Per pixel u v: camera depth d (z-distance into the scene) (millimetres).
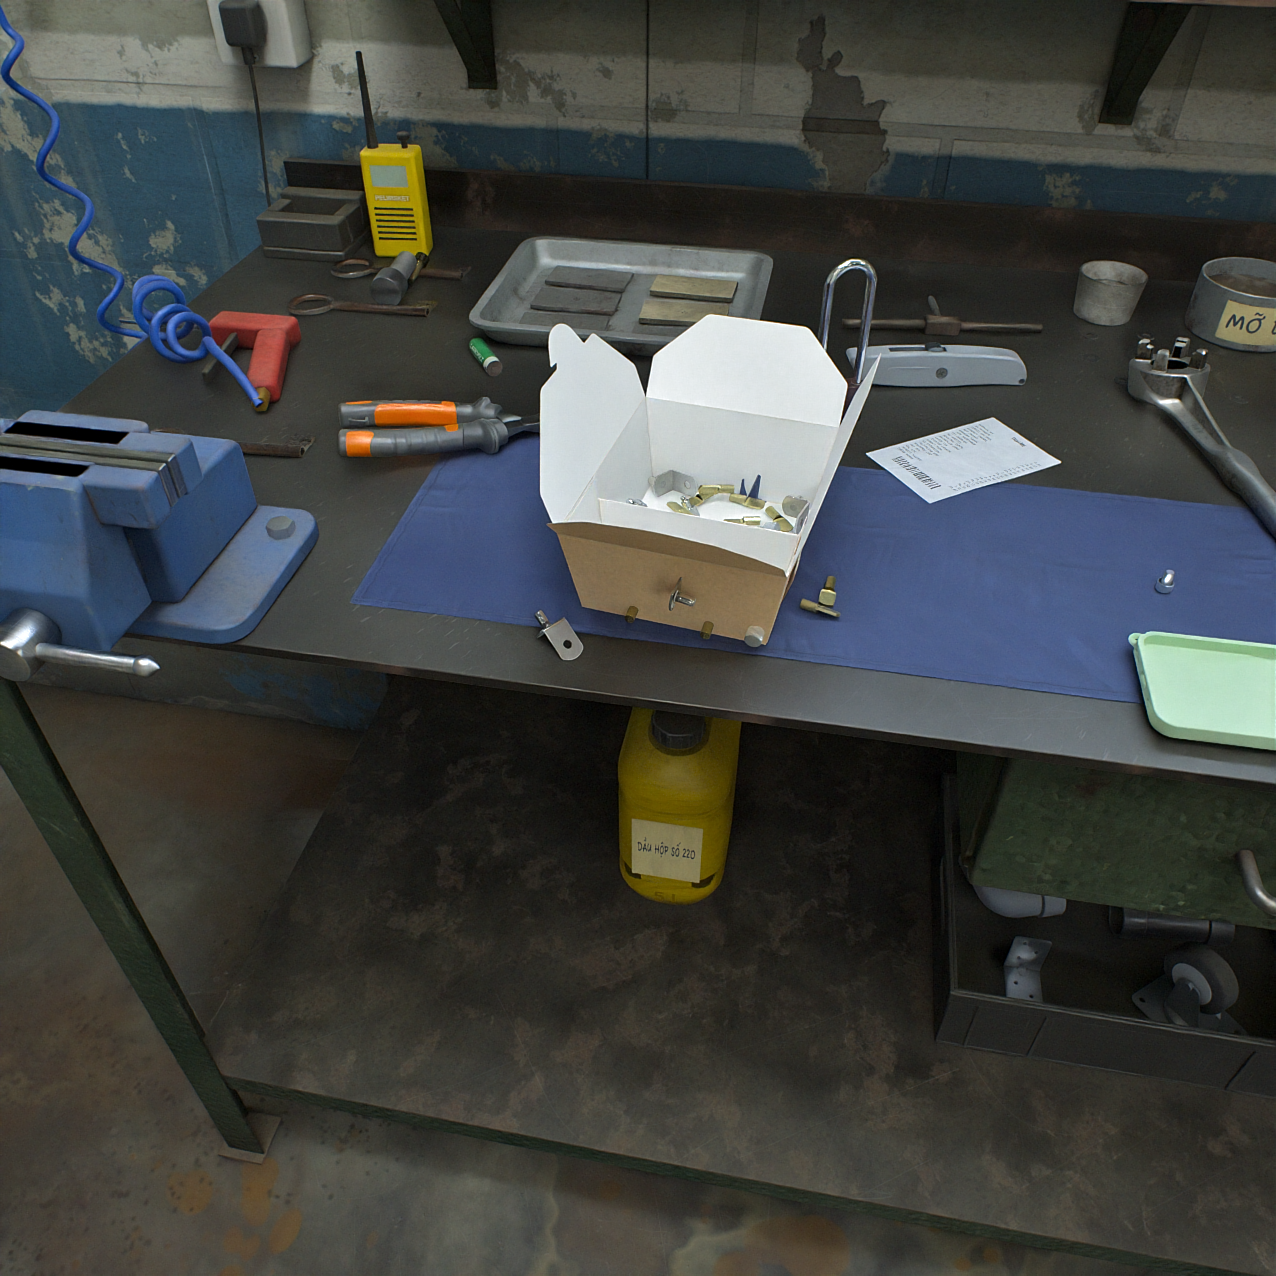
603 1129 1090
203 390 875
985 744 574
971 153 1029
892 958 1241
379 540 715
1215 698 591
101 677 1829
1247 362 917
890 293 1024
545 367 906
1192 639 613
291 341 922
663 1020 1182
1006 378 876
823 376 706
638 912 1289
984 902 1256
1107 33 943
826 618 652
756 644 621
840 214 1069
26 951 1471
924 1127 1091
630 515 664
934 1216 1030
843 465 788
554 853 1355
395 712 1547
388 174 1031
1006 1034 1112
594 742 1502
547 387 612
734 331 719
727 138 1063
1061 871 662
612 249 1055
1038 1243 1027
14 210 1266
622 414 701
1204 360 823
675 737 1131
